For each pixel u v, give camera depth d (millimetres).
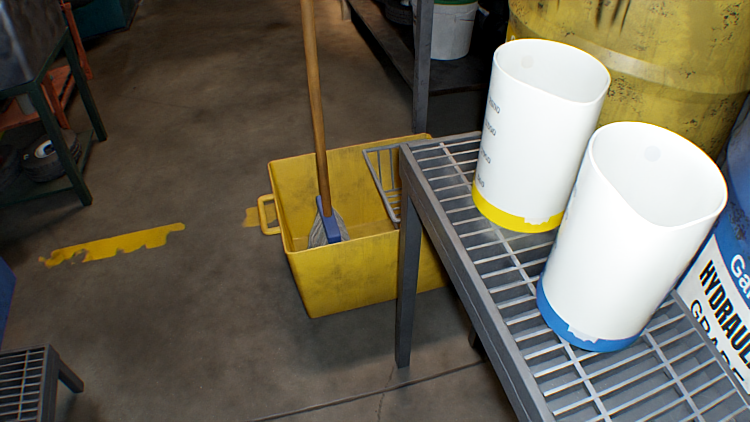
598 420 415
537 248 573
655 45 691
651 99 756
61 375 1014
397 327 1057
